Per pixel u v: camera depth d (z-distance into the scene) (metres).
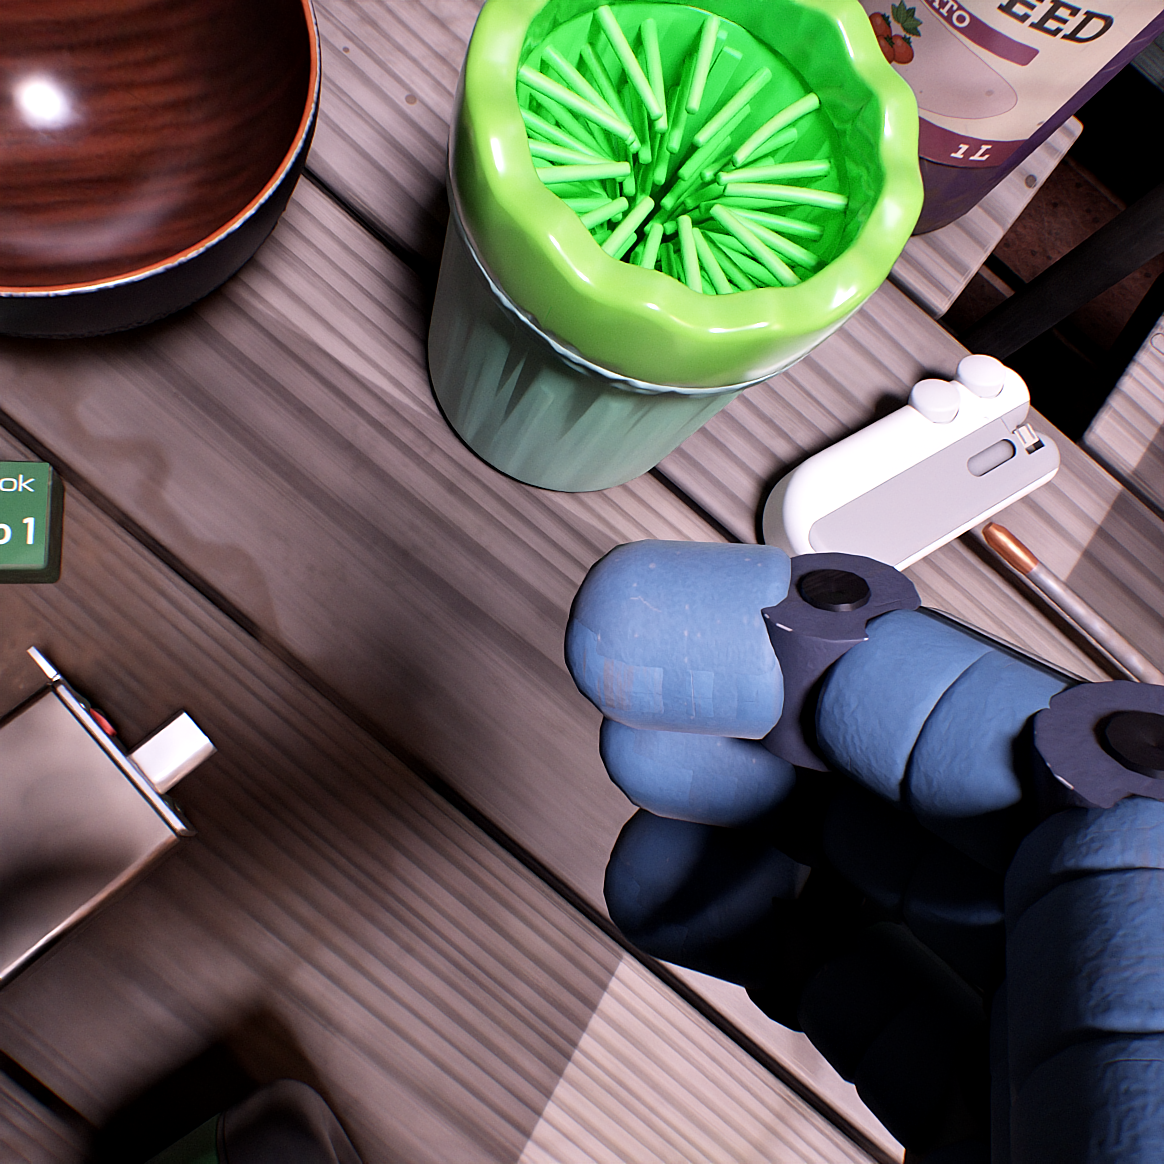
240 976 0.259
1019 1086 0.052
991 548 0.338
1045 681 0.067
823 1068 0.287
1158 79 0.363
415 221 0.317
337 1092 0.258
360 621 0.285
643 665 0.078
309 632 0.281
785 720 0.079
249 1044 0.256
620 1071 0.274
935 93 0.291
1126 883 0.053
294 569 0.284
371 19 0.329
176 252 0.272
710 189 0.248
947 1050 0.083
